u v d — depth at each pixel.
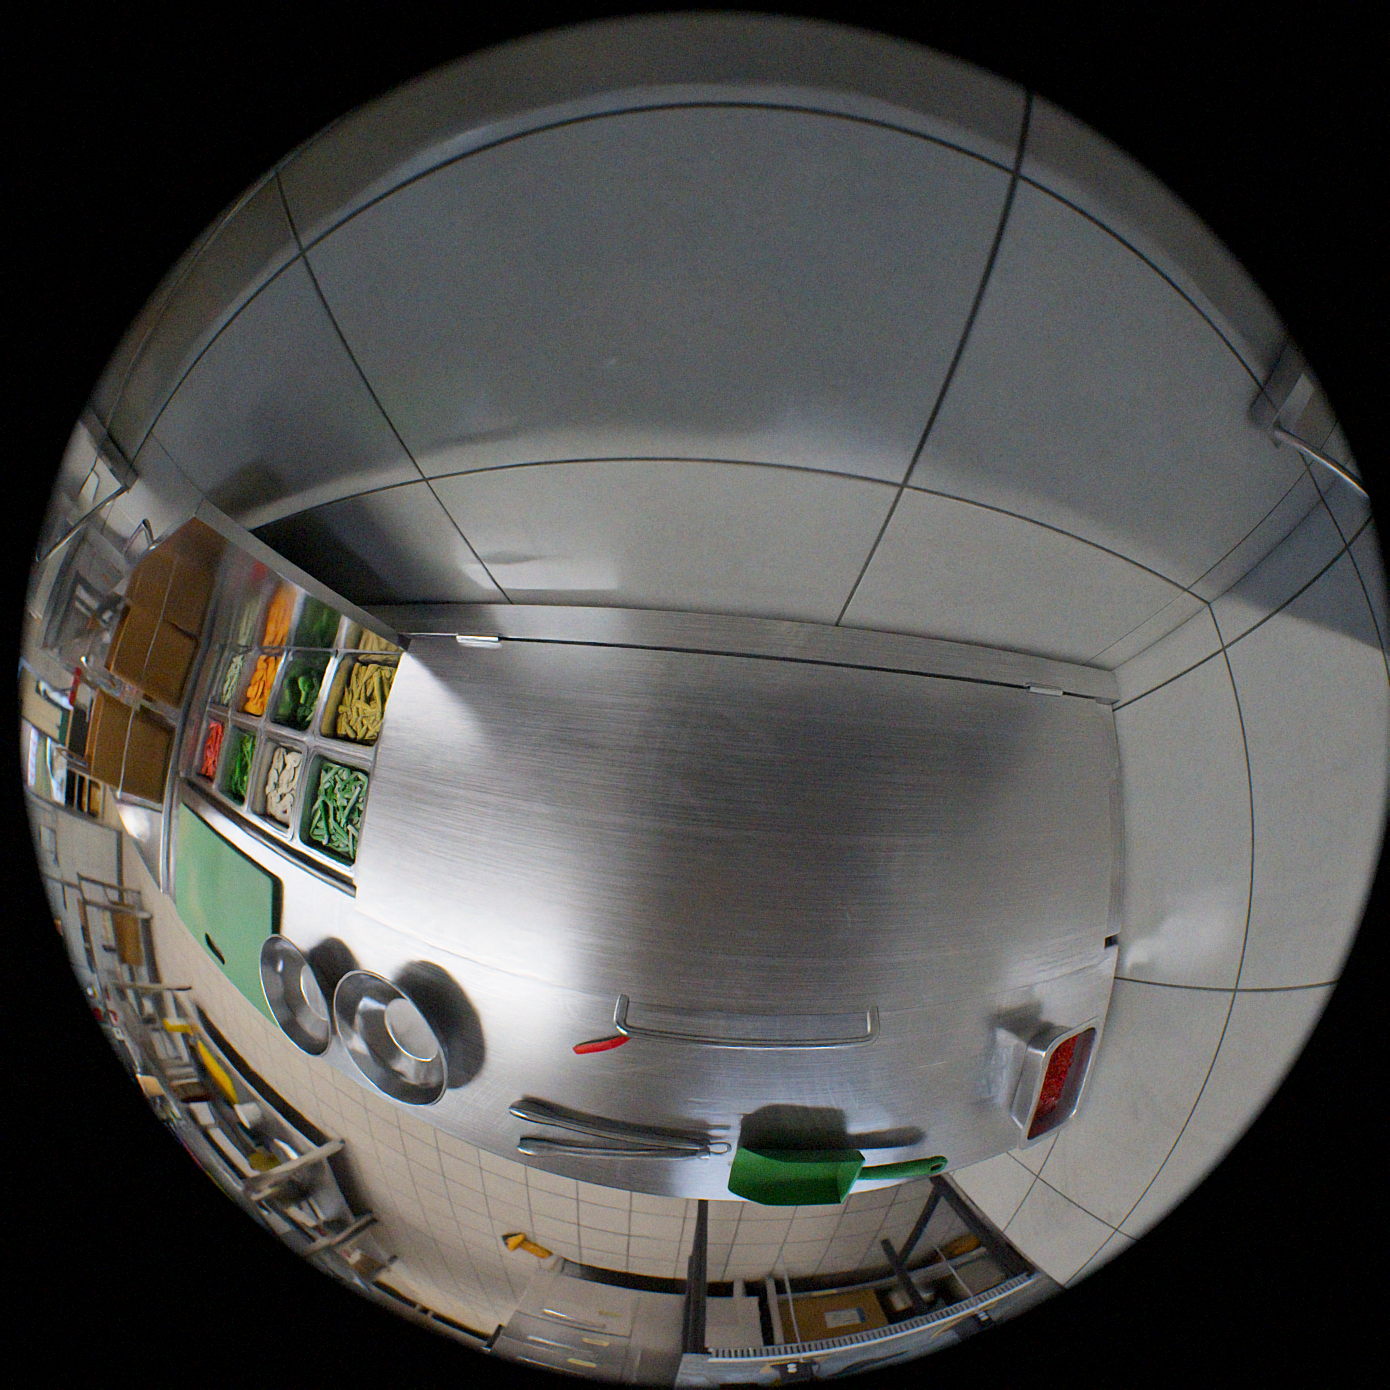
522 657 0.449
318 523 0.321
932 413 0.207
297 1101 0.664
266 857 0.372
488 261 0.123
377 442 0.239
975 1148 0.242
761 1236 0.651
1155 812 0.332
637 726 0.420
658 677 0.438
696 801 0.395
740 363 0.199
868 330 0.164
